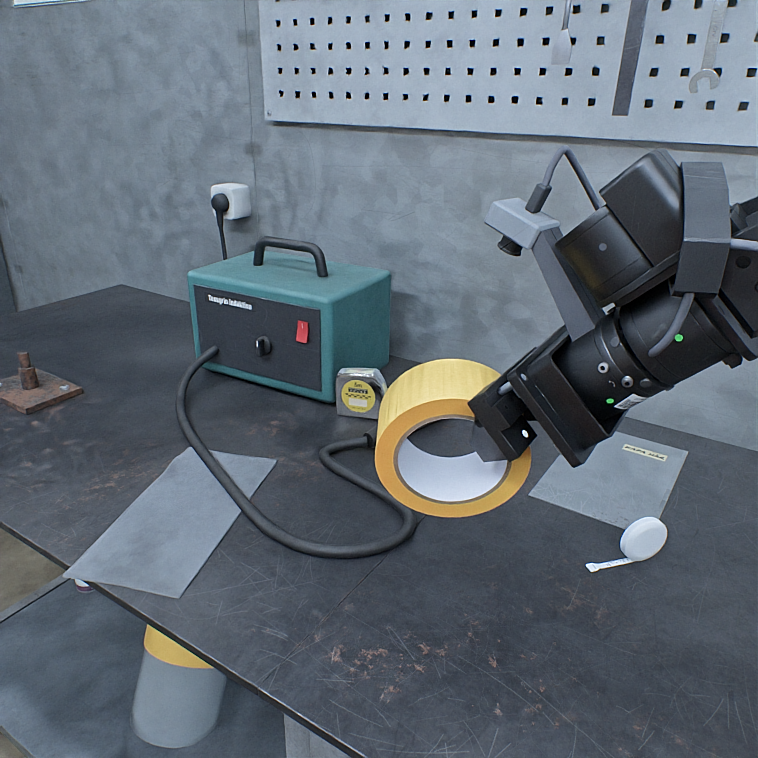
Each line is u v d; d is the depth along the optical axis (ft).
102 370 3.871
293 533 2.496
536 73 3.032
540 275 3.418
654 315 1.173
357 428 3.263
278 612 2.122
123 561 2.326
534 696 1.844
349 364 3.485
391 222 3.816
